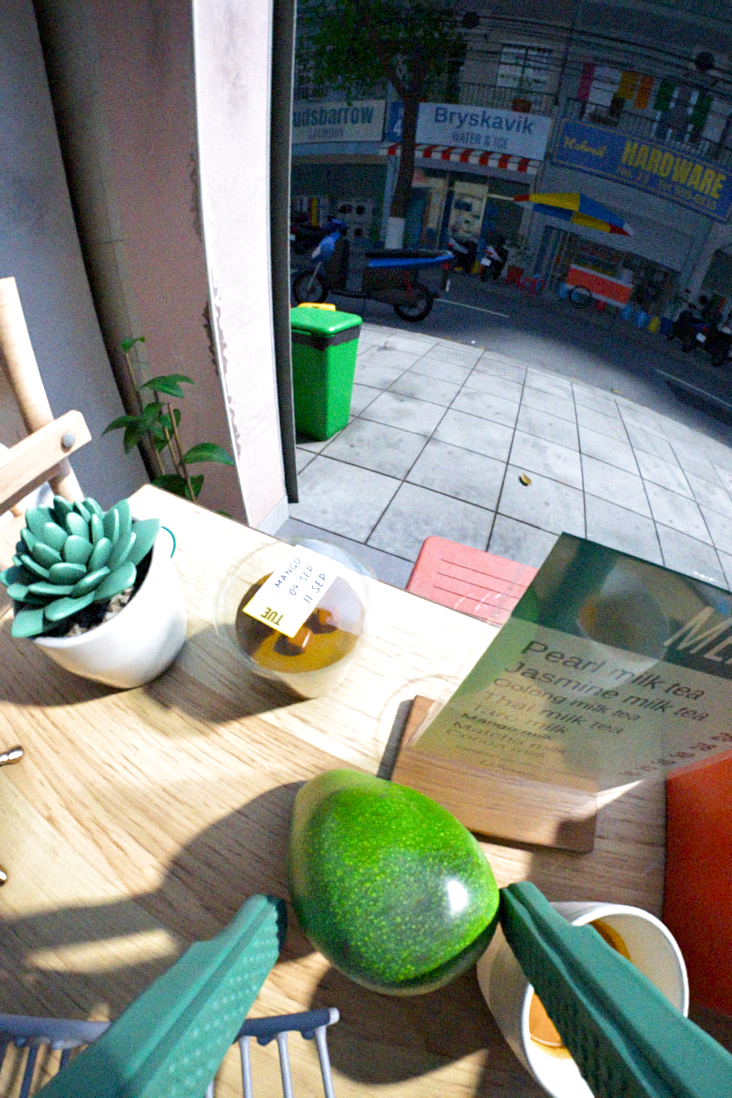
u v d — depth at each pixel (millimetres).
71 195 473
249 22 287
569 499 1551
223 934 61
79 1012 66
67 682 164
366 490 1427
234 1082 62
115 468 891
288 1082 51
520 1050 53
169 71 289
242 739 164
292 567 153
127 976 82
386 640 211
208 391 756
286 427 1113
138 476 985
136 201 467
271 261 748
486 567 622
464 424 1895
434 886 73
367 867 77
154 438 715
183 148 384
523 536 1349
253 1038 75
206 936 101
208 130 374
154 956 90
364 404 1925
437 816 97
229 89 350
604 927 90
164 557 160
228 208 507
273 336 896
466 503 1440
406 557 1217
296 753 163
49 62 269
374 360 2425
